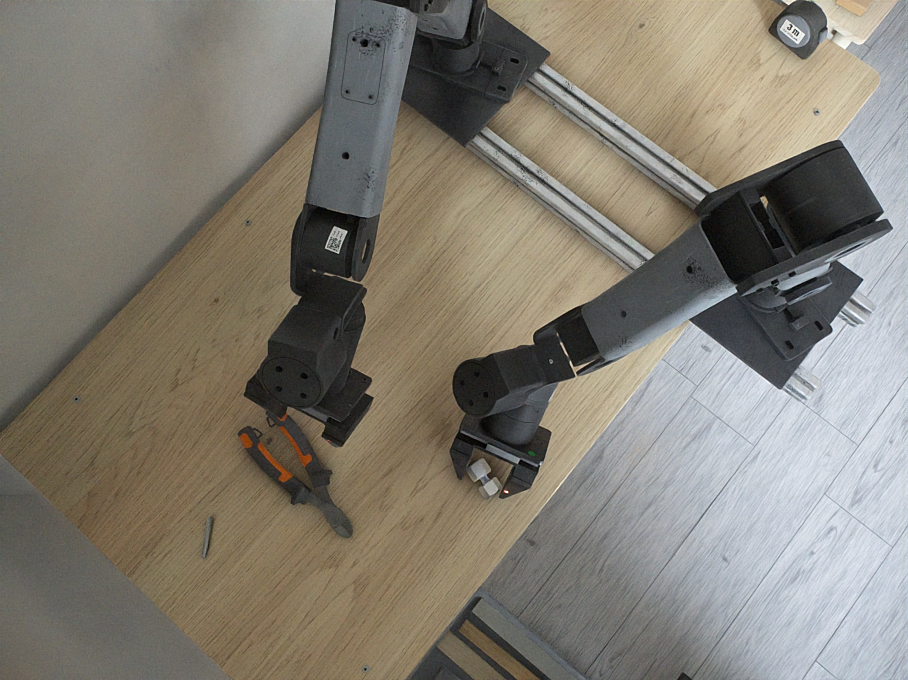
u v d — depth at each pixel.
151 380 0.909
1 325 0.797
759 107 0.990
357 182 0.583
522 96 0.996
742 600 1.602
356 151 0.578
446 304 0.929
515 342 0.917
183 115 0.809
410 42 0.574
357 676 0.829
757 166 0.970
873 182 1.826
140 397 0.904
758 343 0.878
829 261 0.545
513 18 1.024
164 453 0.888
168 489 0.878
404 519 0.869
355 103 0.568
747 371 1.718
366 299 0.931
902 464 1.667
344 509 0.872
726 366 1.721
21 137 0.652
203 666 1.039
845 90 0.995
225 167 0.943
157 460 0.886
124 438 0.893
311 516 0.870
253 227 0.955
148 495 0.877
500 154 0.943
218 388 0.906
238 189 1.003
